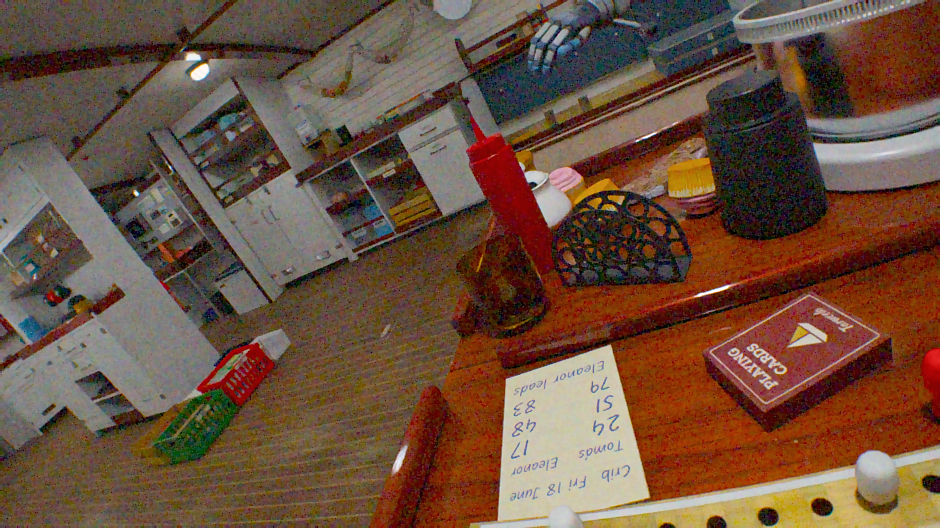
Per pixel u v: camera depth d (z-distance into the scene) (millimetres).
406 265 3243
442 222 3751
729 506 200
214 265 4988
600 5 647
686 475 248
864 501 171
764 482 222
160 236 4812
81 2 1578
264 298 4291
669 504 216
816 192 366
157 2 1928
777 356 264
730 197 398
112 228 2759
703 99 2728
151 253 5266
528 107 3552
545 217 596
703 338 333
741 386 259
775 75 348
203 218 4677
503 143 498
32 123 2271
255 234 4133
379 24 3560
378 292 3034
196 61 2839
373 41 3636
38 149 2456
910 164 337
